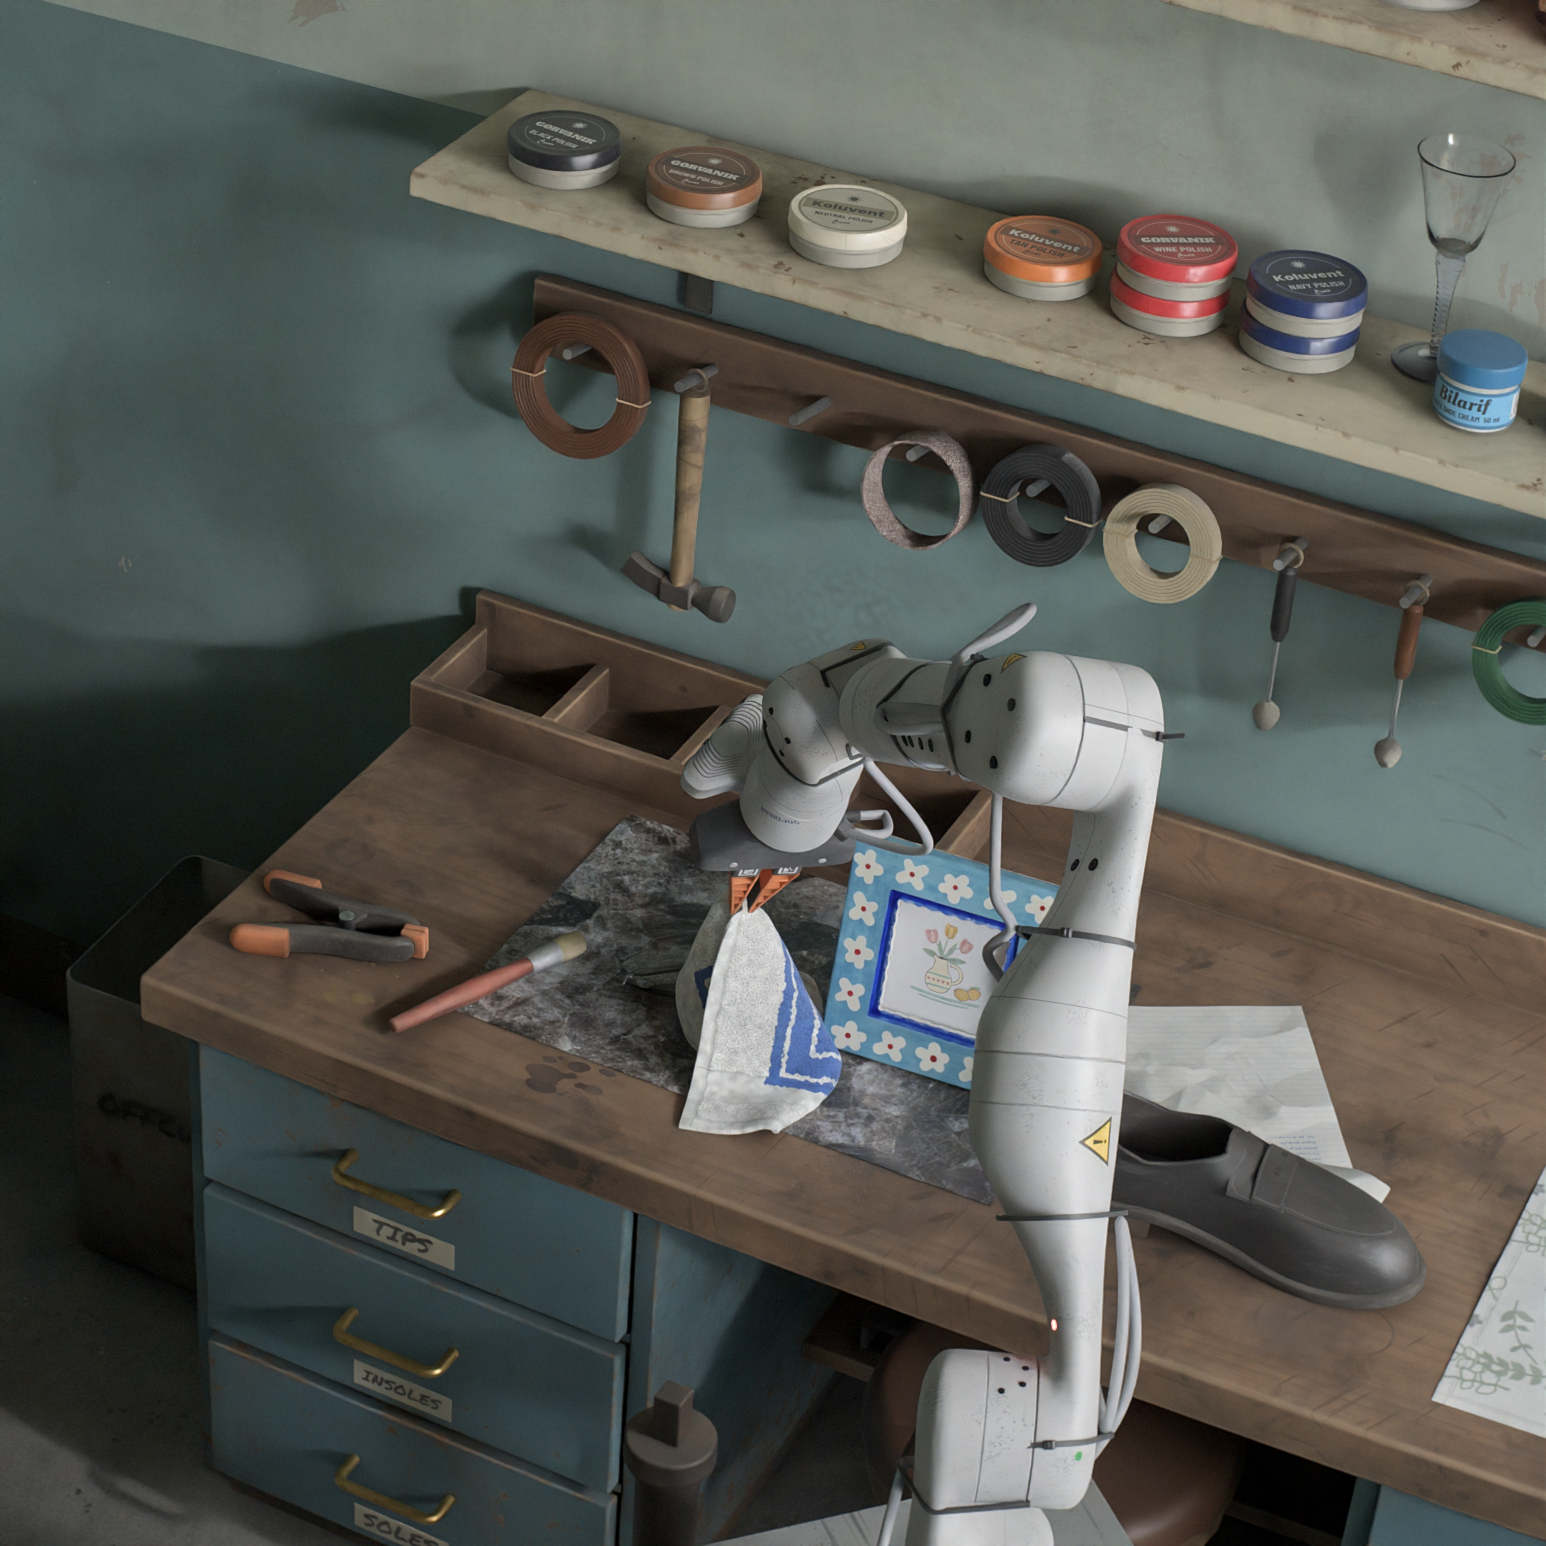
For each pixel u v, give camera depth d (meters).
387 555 3.434
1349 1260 2.715
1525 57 2.519
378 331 3.326
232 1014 2.959
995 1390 2.185
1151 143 2.896
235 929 3.020
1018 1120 2.206
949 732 2.302
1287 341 2.756
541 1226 2.932
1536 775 2.978
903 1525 2.533
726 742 2.703
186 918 3.663
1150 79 2.872
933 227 2.945
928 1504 2.198
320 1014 2.964
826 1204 2.803
